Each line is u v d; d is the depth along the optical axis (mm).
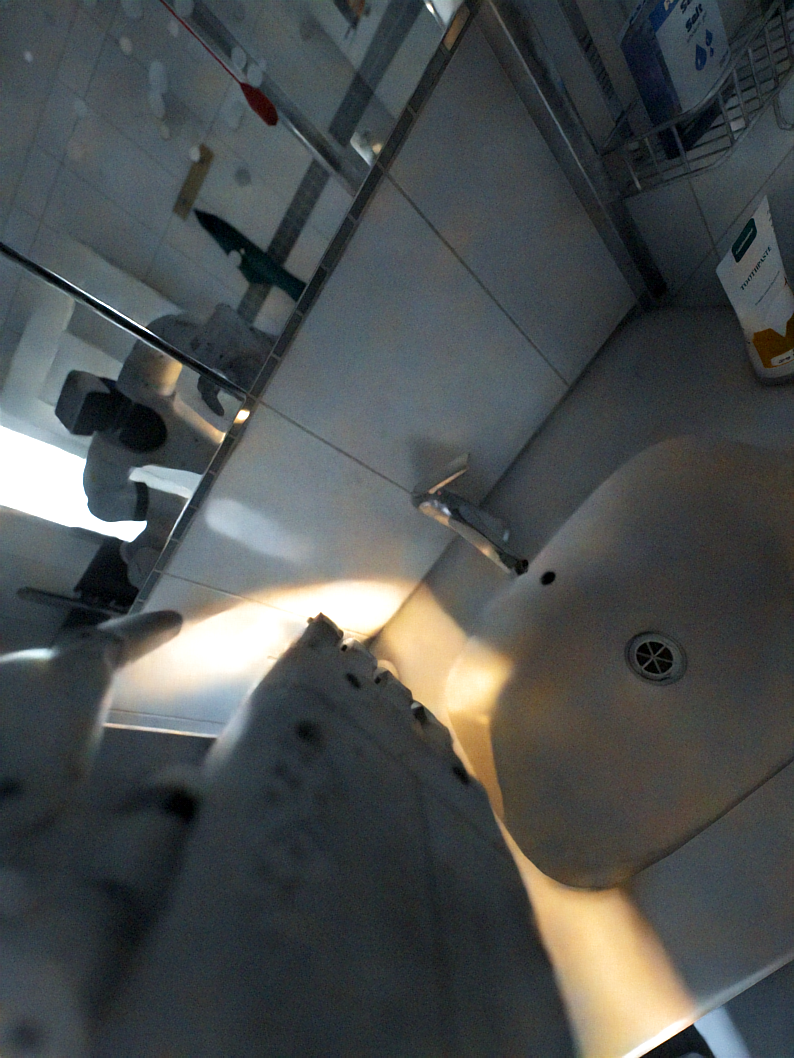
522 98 353
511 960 56
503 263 421
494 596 485
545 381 510
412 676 540
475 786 106
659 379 427
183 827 54
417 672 536
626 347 480
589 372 511
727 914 241
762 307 284
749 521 408
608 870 337
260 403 410
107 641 95
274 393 409
